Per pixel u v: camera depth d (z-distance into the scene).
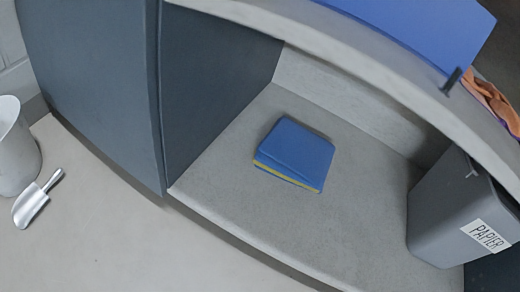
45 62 0.392
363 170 0.632
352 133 0.743
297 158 0.565
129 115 0.316
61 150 0.569
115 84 0.284
